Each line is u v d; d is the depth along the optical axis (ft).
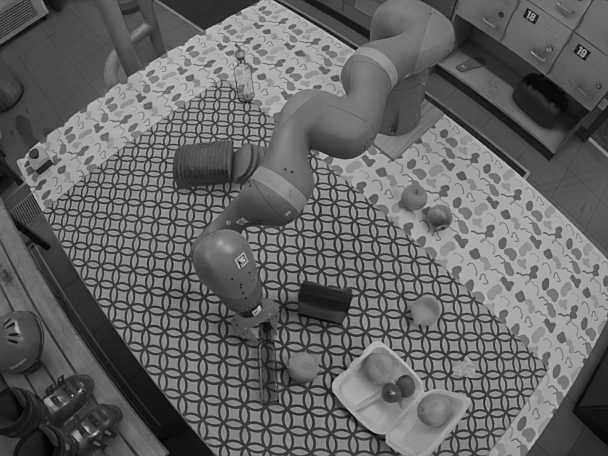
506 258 3.716
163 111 4.452
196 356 3.302
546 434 4.983
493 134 7.375
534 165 7.088
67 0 9.508
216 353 3.318
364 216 3.892
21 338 3.603
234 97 4.535
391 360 3.095
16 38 8.846
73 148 4.237
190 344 3.345
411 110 4.042
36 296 4.368
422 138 4.320
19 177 6.661
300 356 3.102
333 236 3.798
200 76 4.694
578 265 3.680
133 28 8.700
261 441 3.008
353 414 3.003
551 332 3.383
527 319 3.446
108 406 3.713
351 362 3.197
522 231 3.846
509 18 5.636
